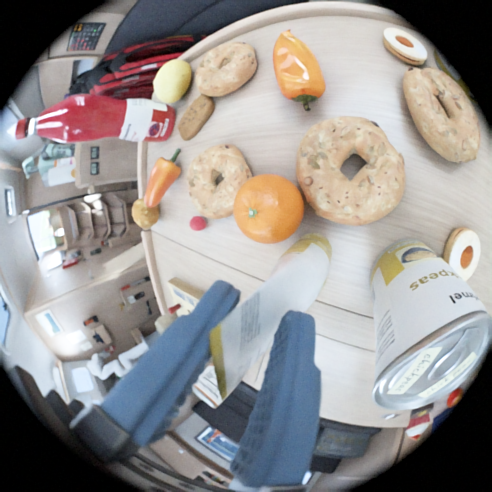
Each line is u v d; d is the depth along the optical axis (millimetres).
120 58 224
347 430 419
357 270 126
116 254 1724
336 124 85
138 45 231
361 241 118
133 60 300
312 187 108
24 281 528
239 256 209
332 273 142
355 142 84
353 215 98
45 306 603
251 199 109
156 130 203
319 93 84
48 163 583
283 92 95
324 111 104
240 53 101
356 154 102
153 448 405
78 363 783
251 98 138
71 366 662
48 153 525
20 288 416
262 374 263
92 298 1089
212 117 175
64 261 1320
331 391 169
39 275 874
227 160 152
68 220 1573
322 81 75
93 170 572
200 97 161
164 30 241
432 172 60
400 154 66
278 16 59
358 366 136
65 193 1346
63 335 732
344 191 99
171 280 331
